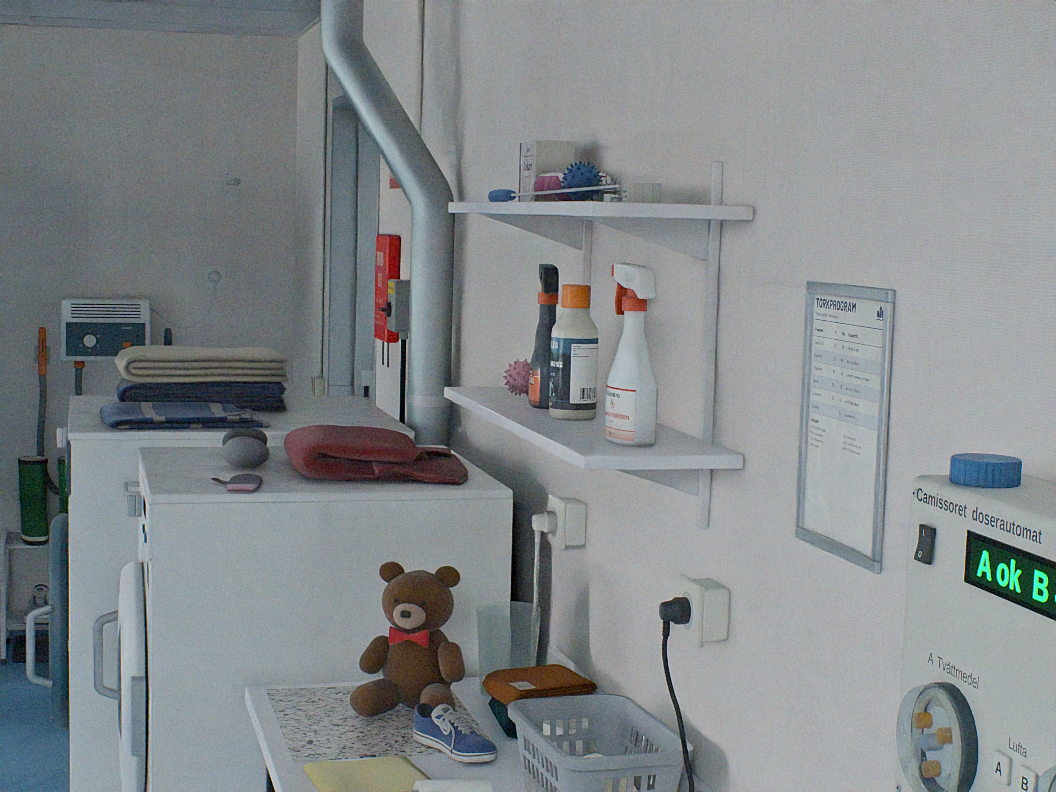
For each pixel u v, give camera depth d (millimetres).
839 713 1950
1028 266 1560
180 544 2946
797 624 2065
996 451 1615
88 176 6643
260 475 3171
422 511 3049
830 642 1974
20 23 6492
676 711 2283
